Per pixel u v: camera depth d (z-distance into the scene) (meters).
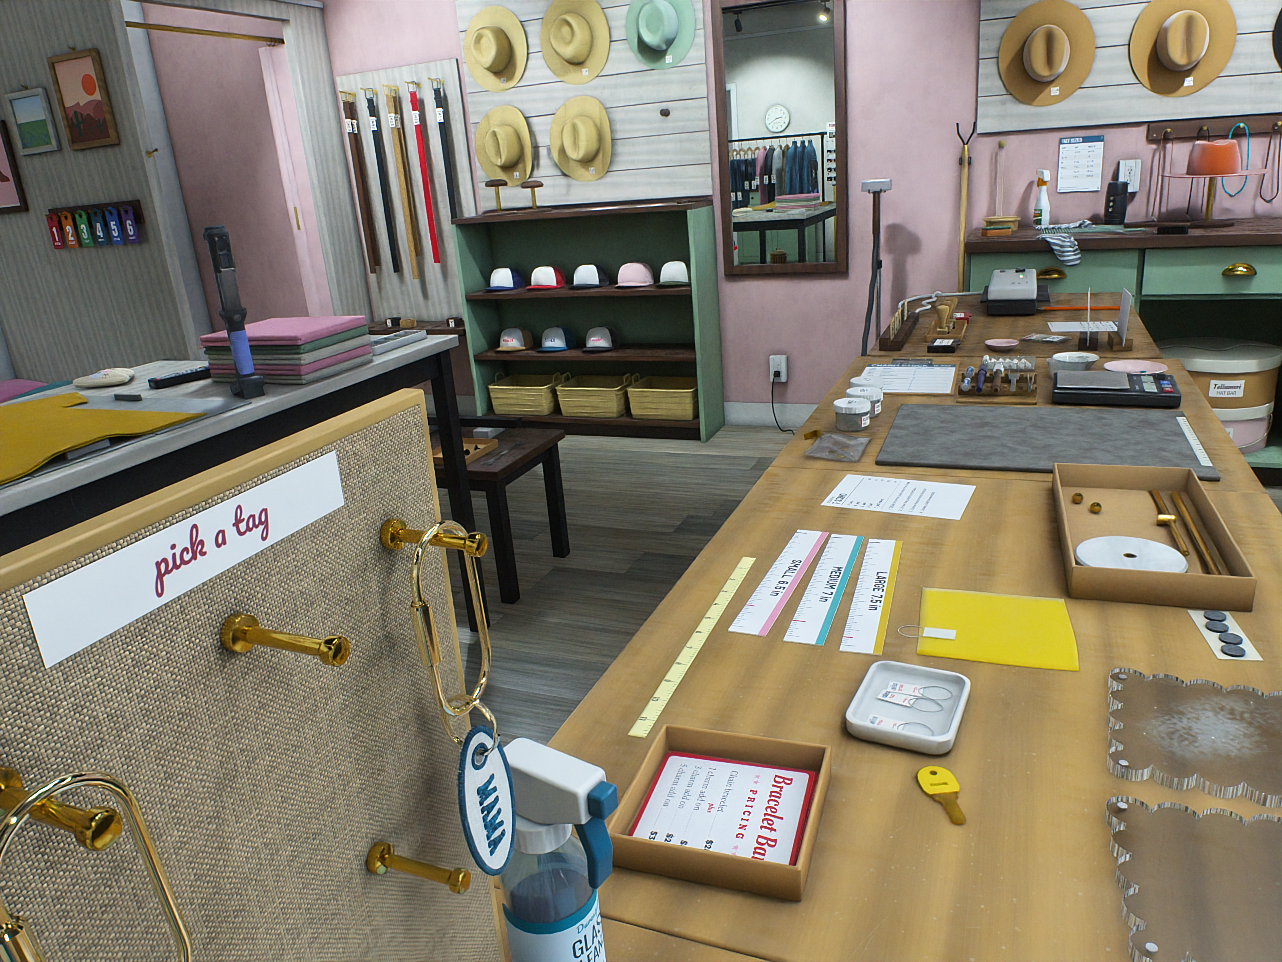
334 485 0.246
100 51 3.648
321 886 0.253
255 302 5.468
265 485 0.222
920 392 1.397
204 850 0.212
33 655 0.170
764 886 0.470
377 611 0.268
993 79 3.583
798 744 0.558
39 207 4.082
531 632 2.641
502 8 4.246
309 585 0.240
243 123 5.067
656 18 3.911
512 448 2.852
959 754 0.569
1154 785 0.526
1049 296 2.160
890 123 3.802
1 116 3.987
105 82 3.691
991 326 1.864
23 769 0.169
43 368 4.444
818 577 0.822
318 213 4.759
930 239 3.895
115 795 0.168
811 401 4.341
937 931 0.441
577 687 2.340
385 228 4.914
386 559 0.271
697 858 0.478
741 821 0.518
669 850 0.483
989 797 0.529
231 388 1.901
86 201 3.955
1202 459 1.015
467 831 0.285
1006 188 3.715
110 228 3.894
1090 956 0.419
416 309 5.011
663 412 4.338
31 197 4.081
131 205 3.840
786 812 0.522
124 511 0.190
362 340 2.089
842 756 0.577
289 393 1.874
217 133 5.160
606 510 3.539
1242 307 3.517
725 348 4.418
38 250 4.179
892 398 1.389
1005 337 1.751
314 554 0.241
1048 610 0.731
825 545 0.890
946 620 0.729
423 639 0.259
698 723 0.624
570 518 3.487
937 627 0.720
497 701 2.305
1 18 3.797
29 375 4.505
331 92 4.742
